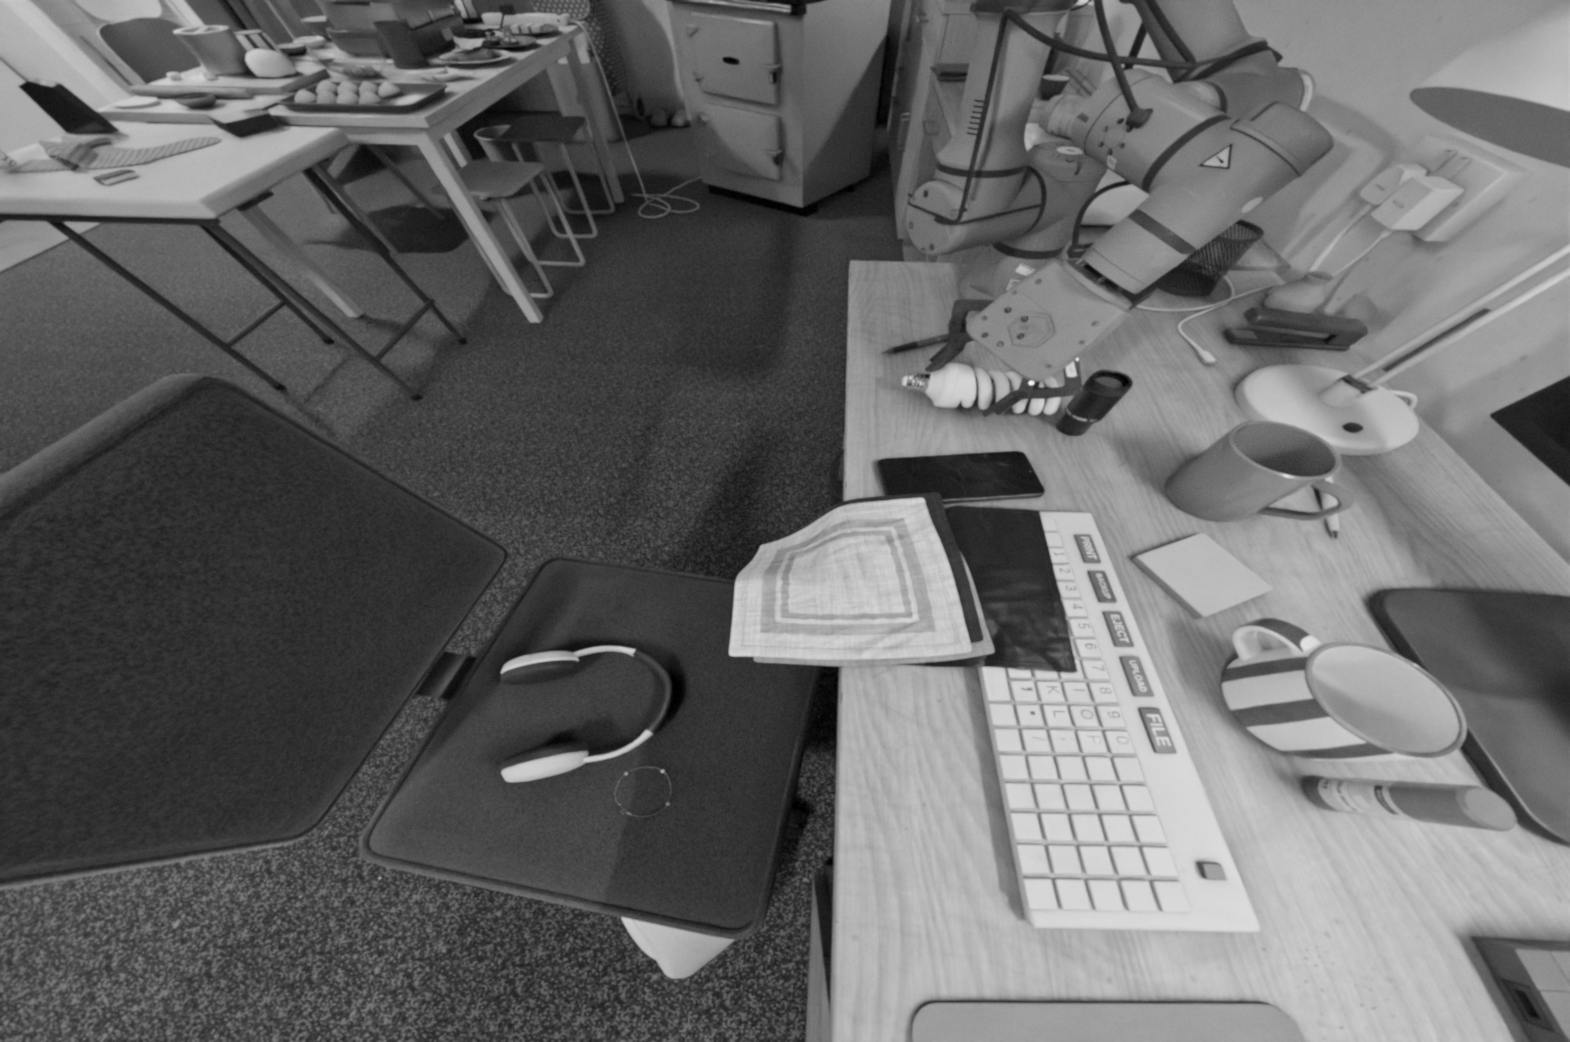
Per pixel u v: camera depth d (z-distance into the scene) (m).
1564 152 0.291
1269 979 0.287
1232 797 0.343
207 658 0.389
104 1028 0.750
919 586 0.435
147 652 0.356
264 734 0.436
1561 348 0.511
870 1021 0.276
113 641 0.340
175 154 1.112
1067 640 0.393
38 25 2.197
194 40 1.298
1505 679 0.380
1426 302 0.629
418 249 2.239
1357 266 0.715
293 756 0.458
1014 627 0.399
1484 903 0.308
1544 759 0.346
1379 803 0.298
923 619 0.416
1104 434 0.559
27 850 0.317
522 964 0.796
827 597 0.428
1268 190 0.349
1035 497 0.499
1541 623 0.408
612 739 0.600
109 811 0.350
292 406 1.598
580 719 0.614
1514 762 0.345
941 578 0.435
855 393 0.600
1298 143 0.324
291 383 1.667
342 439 1.509
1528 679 0.380
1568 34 0.217
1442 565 0.456
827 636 0.407
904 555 0.456
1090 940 0.297
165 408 0.350
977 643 0.391
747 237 2.324
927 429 0.562
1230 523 0.484
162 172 1.054
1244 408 0.581
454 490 1.389
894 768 0.353
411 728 1.010
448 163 1.380
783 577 0.442
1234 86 0.377
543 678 0.612
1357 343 0.708
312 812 0.486
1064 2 0.407
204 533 0.372
